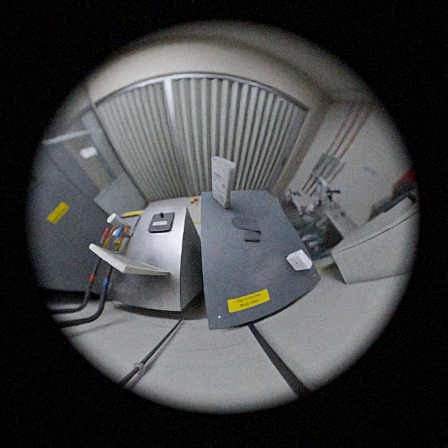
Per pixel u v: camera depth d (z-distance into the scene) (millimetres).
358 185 509
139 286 238
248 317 171
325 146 837
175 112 672
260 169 1661
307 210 1052
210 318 168
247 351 97
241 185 1992
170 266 322
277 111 734
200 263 809
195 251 678
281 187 2085
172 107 610
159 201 1871
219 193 417
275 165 1588
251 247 328
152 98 442
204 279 246
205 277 250
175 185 1632
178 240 407
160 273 242
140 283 248
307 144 1094
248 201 512
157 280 274
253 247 328
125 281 232
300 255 231
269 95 575
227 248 323
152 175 1330
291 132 993
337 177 812
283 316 201
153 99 459
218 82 458
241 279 251
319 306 150
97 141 477
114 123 455
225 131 1015
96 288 154
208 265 278
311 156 1189
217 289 228
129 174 1147
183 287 303
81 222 208
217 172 343
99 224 338
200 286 610
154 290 245
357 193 544
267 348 75
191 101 623
